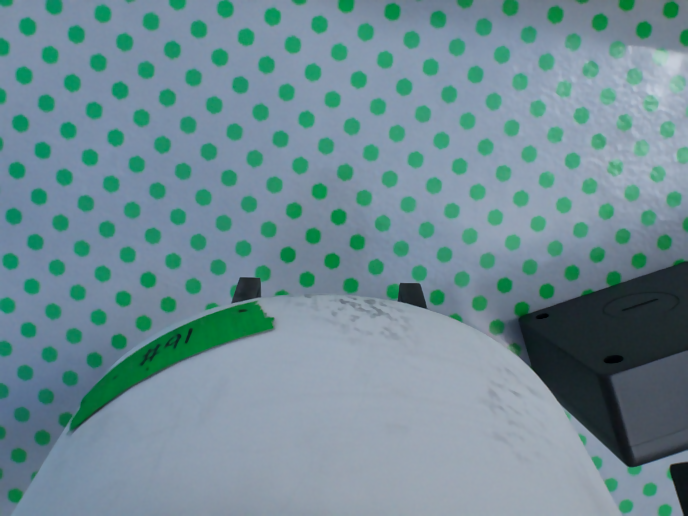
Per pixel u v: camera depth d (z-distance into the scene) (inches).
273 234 8.29
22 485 8.65
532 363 8.48
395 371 2.24
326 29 7.94
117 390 2.38
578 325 7.50
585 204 8.43
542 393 2.64
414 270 8.46
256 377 2.17
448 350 2.49
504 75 8.13
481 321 8.61
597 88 8.21
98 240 8.20
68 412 8.52
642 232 8.52
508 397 2.35
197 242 8.26
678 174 8.43
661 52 8.18
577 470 2.19
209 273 8.33
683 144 8.37
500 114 8.20
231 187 8.18
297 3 7.88
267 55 7.95
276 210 8.25
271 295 8.41
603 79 8.19
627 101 8.25
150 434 2.00
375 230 8.35
